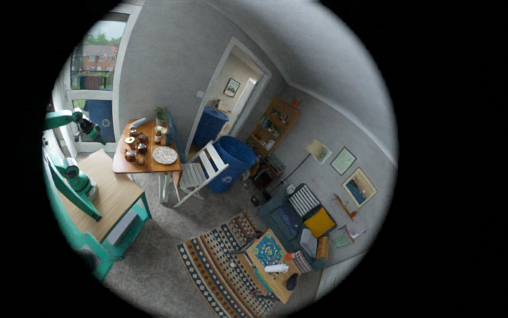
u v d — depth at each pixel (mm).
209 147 1200
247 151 1653
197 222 1105
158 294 287
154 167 662
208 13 506
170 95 1029
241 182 2071
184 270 594
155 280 394
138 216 708
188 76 974
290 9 239
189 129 1494
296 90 1624
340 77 531
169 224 935
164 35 542
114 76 624
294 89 1654
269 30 624
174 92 1029
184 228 977
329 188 1165
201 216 1193
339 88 687
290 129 1762
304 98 1519
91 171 376
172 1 292
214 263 754
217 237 1034
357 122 768
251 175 2162
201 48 796
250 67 2261
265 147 2058
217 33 717
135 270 379
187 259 701
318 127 1368
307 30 346
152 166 659
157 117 1049
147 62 658
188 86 1059
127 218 594
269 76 1410
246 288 546
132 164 579
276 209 1244
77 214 171
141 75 714
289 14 293
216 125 2032
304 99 1523
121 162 537
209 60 934
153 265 508
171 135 907
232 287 544
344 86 579
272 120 2113
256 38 860
